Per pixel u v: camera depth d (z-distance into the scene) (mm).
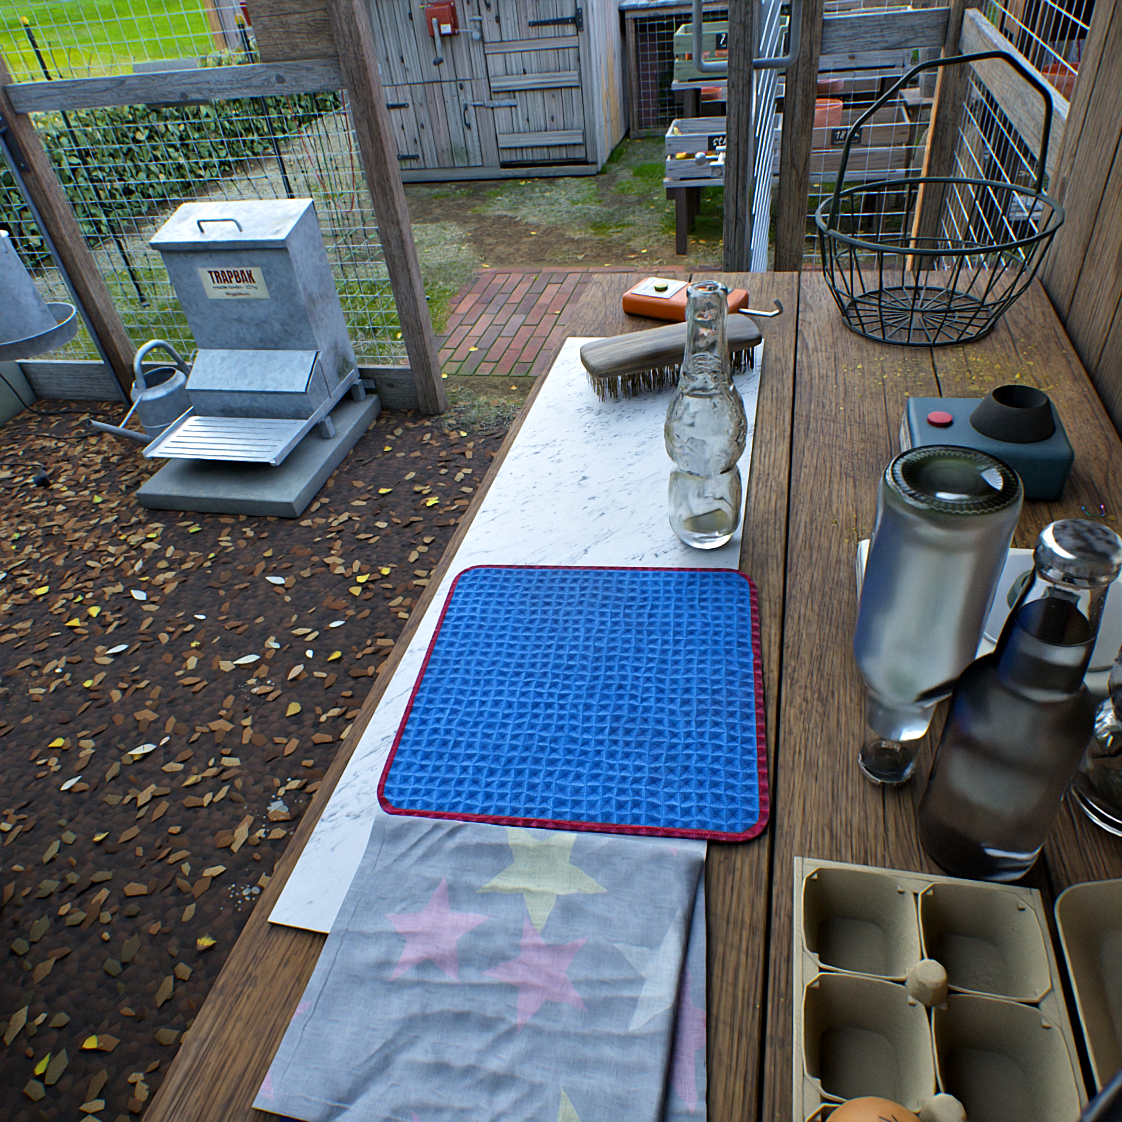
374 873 445
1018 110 1240
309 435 2530
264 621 1977
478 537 672
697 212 3941
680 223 3484
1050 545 306
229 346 2488
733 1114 348
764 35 1141
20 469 2664
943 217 1979
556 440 777
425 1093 361
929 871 422
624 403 819
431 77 4502
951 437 640
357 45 2035
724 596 586
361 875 445
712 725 499
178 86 2222
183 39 11565
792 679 529
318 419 2432
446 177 4823
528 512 692
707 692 520
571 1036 373
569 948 401
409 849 452
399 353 3066
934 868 423
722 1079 358
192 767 1648
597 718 512
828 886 397
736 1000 383
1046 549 308
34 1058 1250
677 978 382
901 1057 351
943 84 1814
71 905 1443
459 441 2539
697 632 561
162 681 1853
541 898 423
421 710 531
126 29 13074
